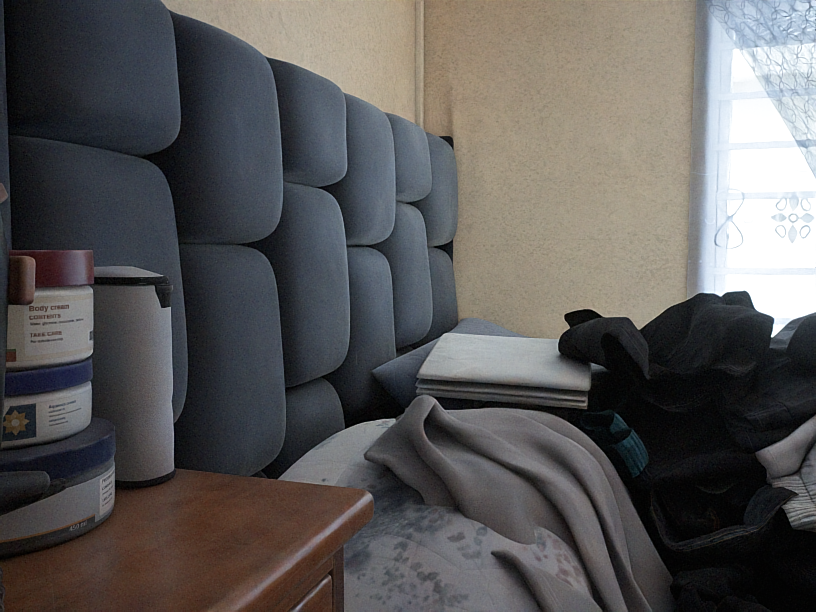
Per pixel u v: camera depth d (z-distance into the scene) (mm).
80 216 698
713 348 1116
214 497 496
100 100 708
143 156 892
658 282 1878
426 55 2034
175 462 912
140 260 770
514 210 1983
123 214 748
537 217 1965
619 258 1905
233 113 932
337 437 1027
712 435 1128
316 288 1156
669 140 1849
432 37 2025
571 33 1908
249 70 965
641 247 1886
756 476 1043
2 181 648
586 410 1196
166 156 887
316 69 1462
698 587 895
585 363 1226
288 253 1119
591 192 1917
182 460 911
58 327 424
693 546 976
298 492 506
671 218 1859
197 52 888
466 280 2038
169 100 802
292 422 1146
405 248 1566
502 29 1964
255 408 989
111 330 509
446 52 2016
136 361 508
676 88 1836
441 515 794
